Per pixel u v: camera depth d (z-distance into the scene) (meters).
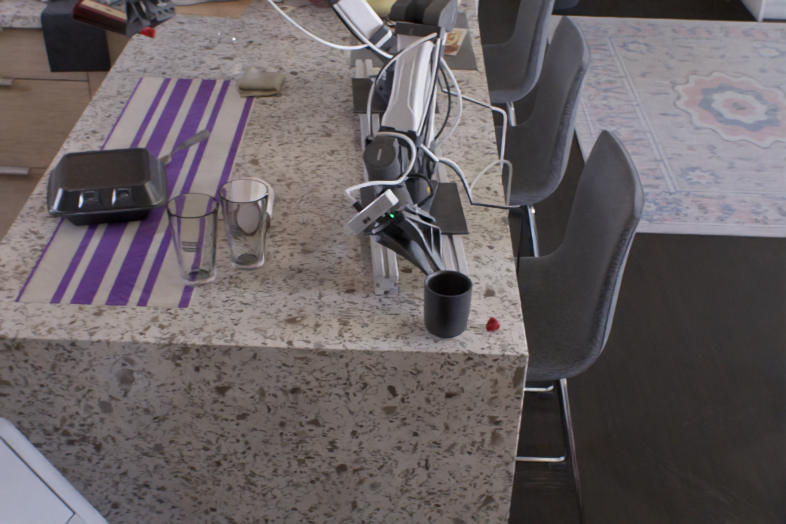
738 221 3.973
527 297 2.334
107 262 1.923
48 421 1.822
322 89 2.620
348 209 2.115
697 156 4.429
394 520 1.935
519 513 2.682
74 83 3.155
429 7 1.806
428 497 1.902
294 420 1.811
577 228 2.336
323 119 2.471
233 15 3.042
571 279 2.325
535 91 4.976
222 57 2.779
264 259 1.949
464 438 1.825
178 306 1.812
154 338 1.735
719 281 3.626
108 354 1.742
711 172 4.308
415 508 1.917
